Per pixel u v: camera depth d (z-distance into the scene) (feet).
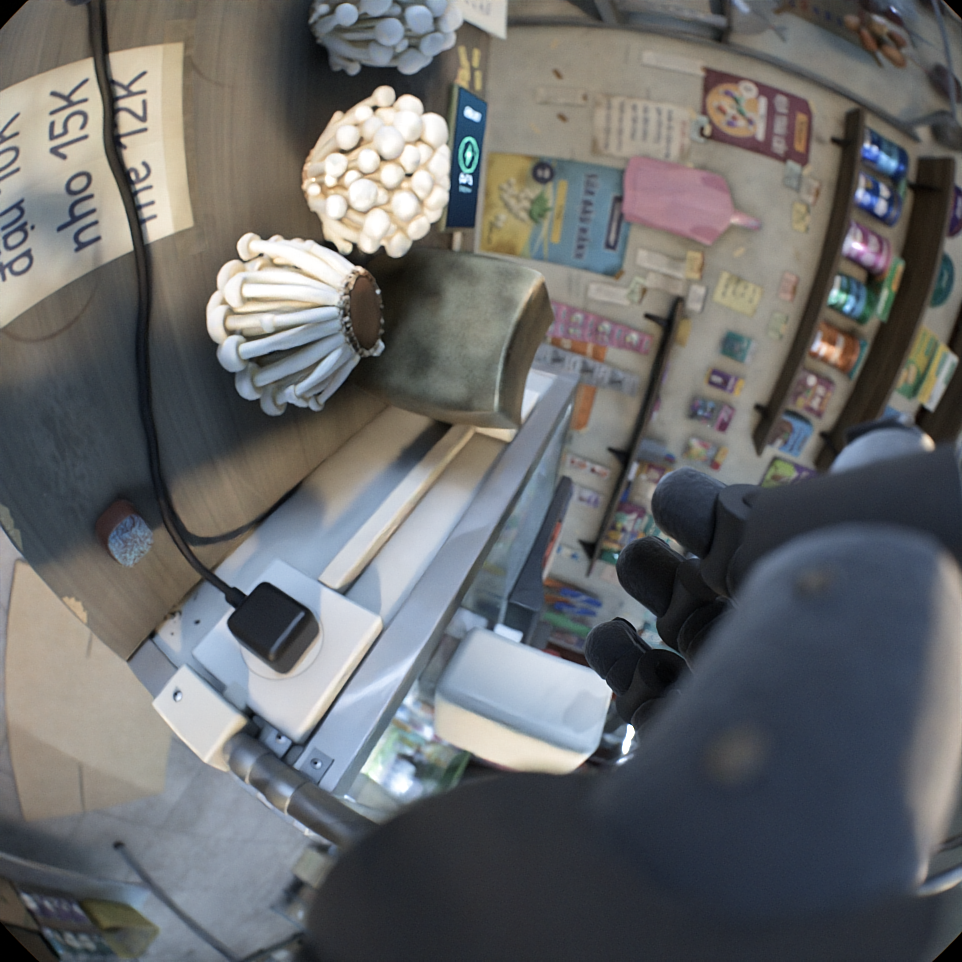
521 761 0.758
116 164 0.263
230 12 0.235
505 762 0.793
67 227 0.251
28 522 0.316
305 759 0.487
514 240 3.972
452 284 0.829
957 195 0.990
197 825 3.264
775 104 1.920
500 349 0.794
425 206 0.673
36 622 1.505
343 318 0.561
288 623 0.558
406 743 3.647
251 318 0.519
